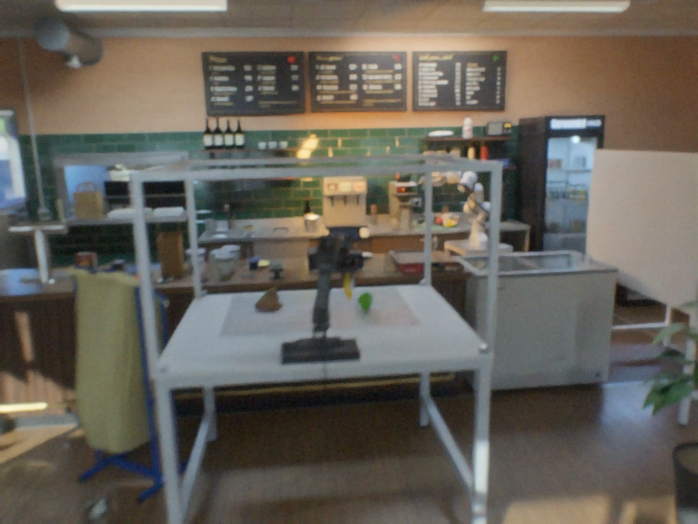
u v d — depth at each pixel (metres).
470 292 3.921
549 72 5.833
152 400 2.889
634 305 5.865
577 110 5.952
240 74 5.456
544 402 3.842
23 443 3.460
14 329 3.460
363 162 5.808
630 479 2.978
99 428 2.822
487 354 2.322
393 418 3.669
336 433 3.499
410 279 3.631
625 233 3.957
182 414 3.744
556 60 5.815
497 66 5.720
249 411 3.794
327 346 2.299
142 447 3.387
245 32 5.396
